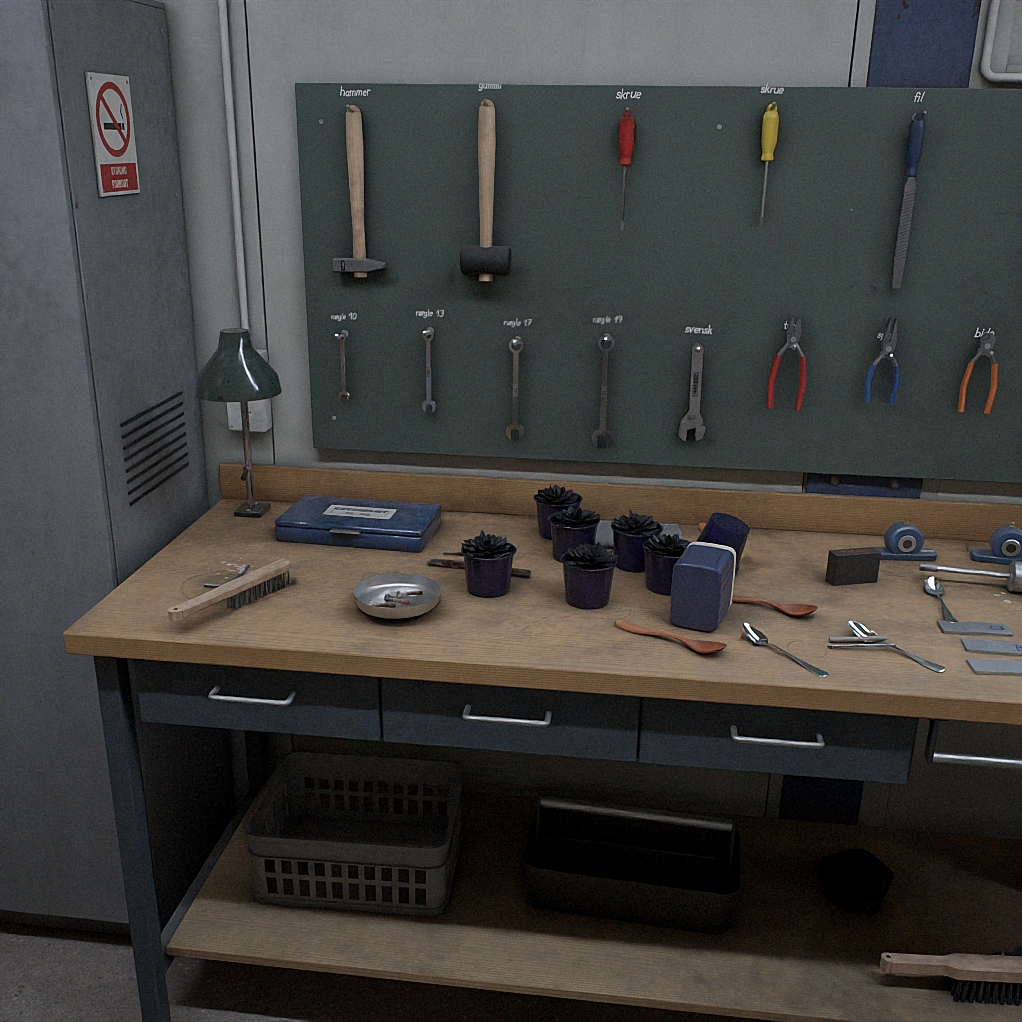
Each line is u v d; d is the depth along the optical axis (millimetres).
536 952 2020
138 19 1927
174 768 2269
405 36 2002
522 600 1859
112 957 2265
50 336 1807
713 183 1992
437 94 2001
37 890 2232
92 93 1773
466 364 2170
